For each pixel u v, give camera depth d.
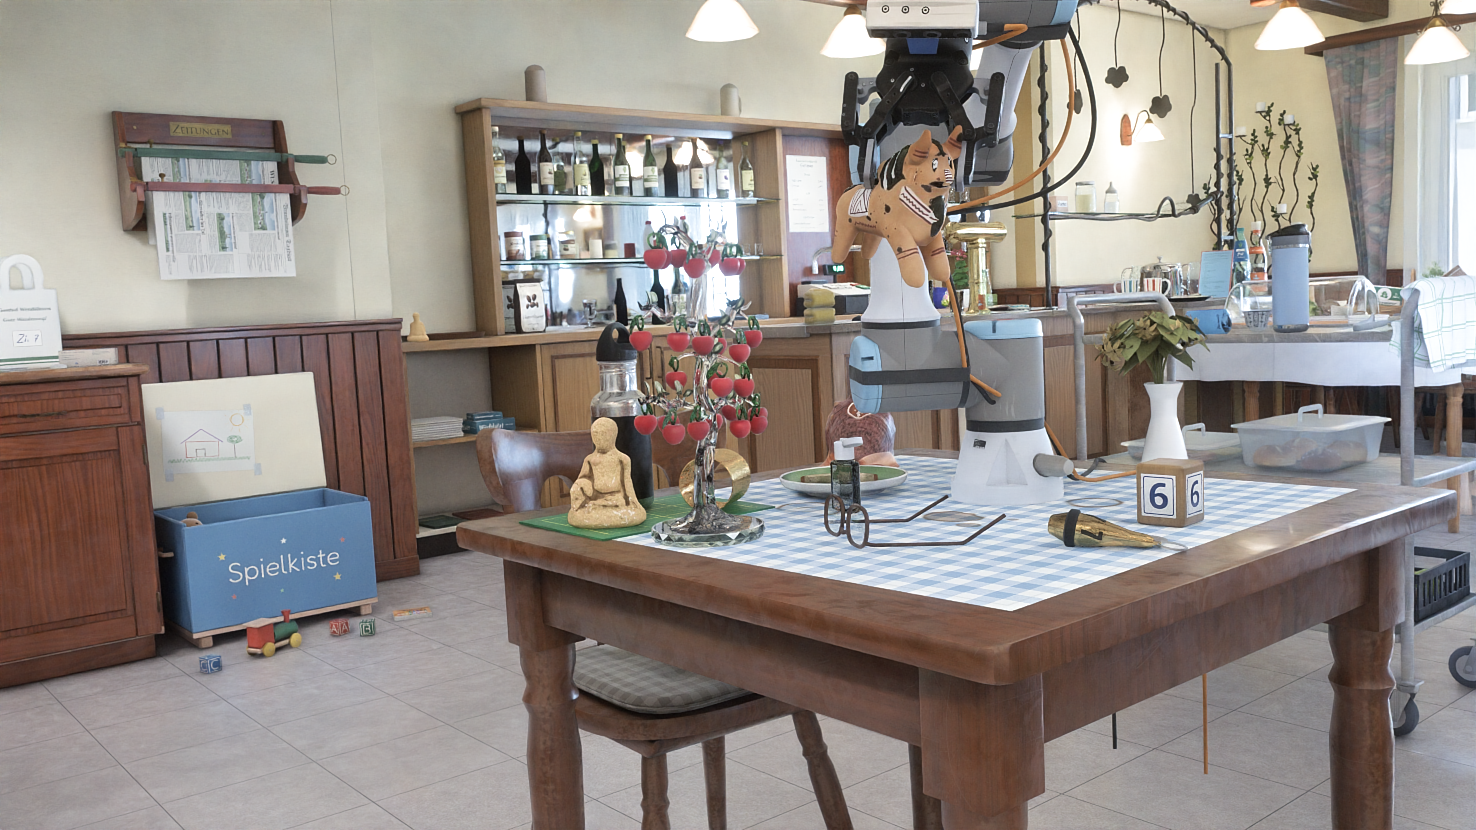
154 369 4.139
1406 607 2.573
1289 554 1.088
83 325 4.012
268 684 3.416
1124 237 7.787
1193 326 1.347
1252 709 2.829
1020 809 0.922
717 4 5.051
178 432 4.149
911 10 1.000
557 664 1.417
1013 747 0.911
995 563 1.086
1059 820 2.291
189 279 4.215
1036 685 0.926
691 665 1.185
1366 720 1.339
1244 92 8.409
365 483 4.630
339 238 4.545
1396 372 4.541
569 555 1.241
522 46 5.726
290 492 4.366
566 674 1.429
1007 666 0.837
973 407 1.404
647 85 6.186
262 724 3.074
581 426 5.486
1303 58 8.080
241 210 4.127
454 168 5.531
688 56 6.343
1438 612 2.780
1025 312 4.902
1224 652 1.124
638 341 1.178
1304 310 2.907
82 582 3.572
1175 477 1.195
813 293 4.378
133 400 3.638
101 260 4.038
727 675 1.143
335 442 4.556
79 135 3.983
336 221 4.535
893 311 1.361
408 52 5.370
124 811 2.559
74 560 3.557
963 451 1.419
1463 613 3.527
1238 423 5.662
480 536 1.385
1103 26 7.555
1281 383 5.908
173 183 3.982
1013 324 1.373
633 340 1.180
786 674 1.077
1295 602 1.208
